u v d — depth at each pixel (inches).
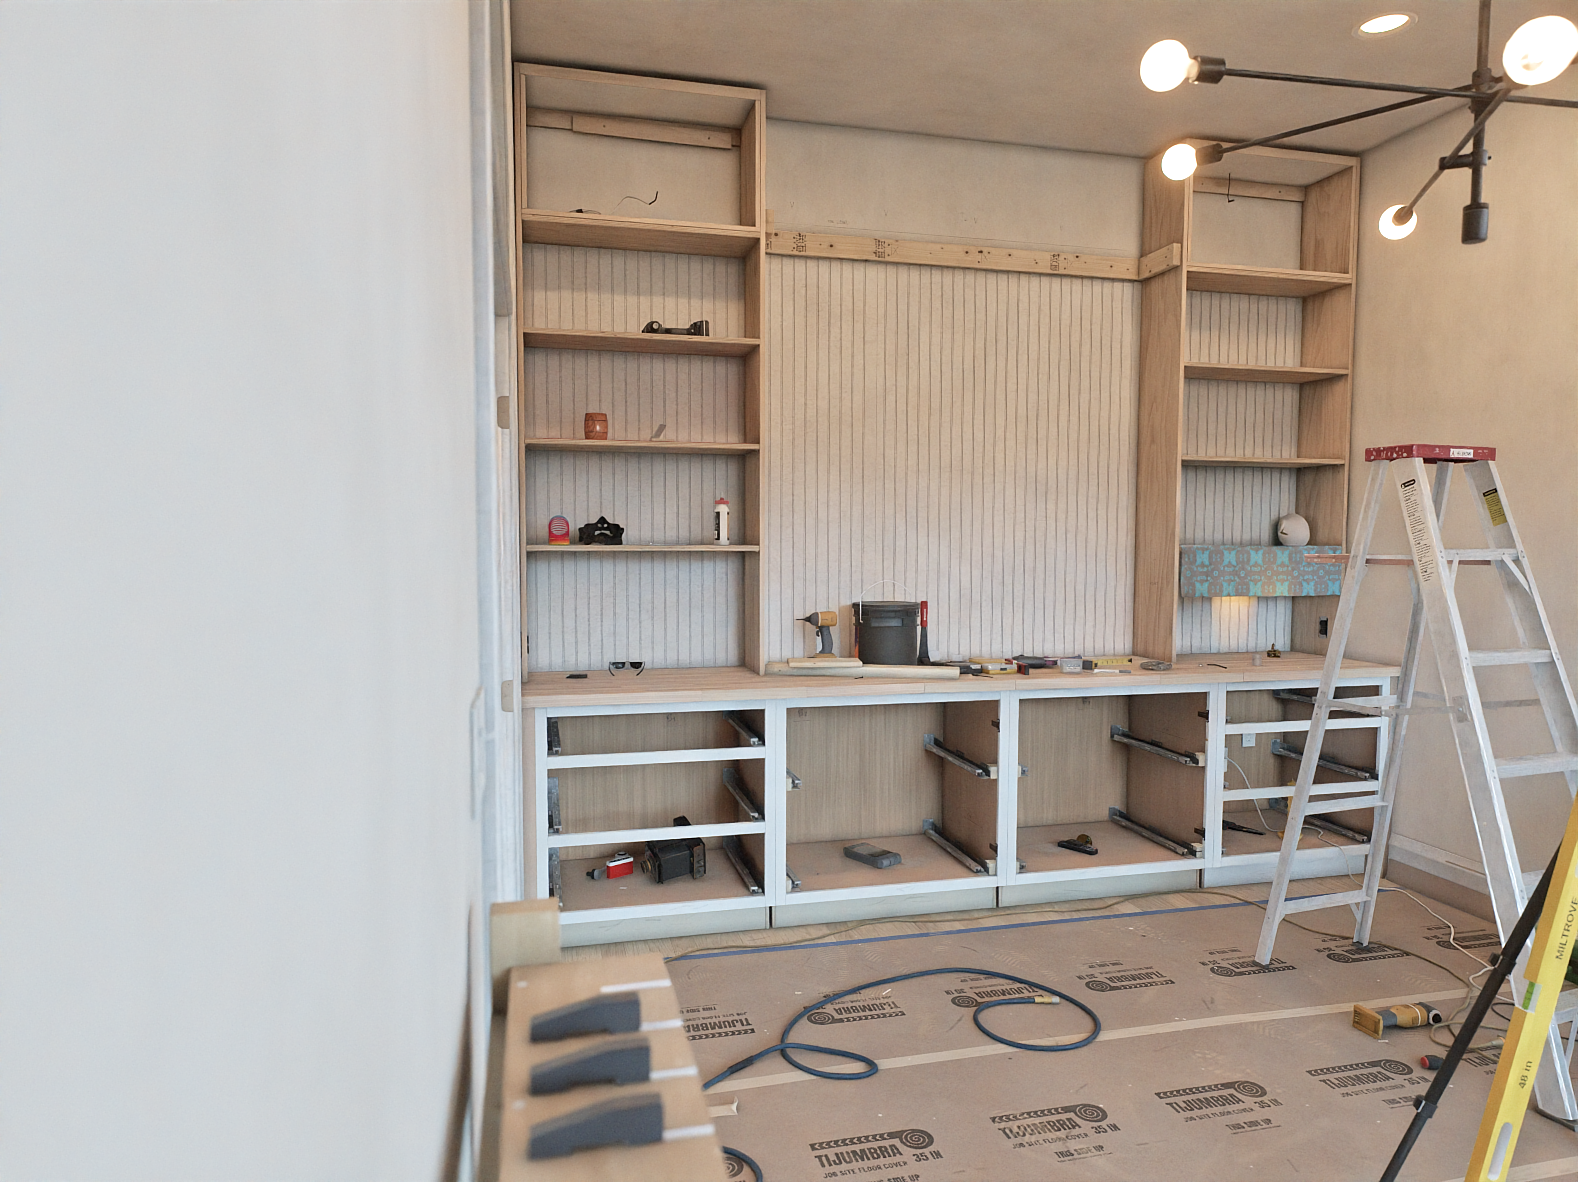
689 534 162.70
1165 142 170.88
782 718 143.57
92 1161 6.05
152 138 7.21
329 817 13.02
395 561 19.43
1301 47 137.62
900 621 158.47
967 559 174.59
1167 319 172.17
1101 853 164.93
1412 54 139.49
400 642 20.01
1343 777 177.84
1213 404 184.41
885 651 158.44
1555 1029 100.68
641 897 144.10
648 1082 29.52
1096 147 173.18
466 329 41.02
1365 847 169.61
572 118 153.79
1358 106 156.35
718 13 129.23
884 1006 123.79
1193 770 165.85
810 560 167.79
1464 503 156.61
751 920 147.45
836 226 165.53
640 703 137.56
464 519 38.51
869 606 158.50
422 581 24.01
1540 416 144.62
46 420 5.59
